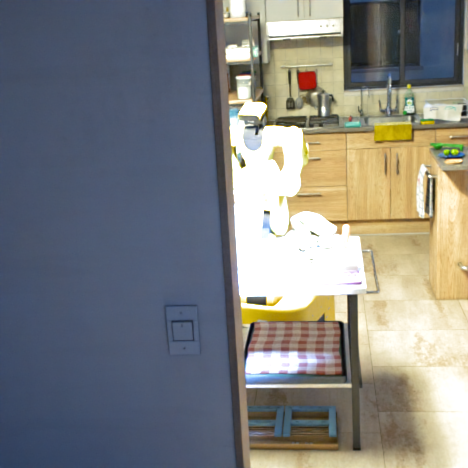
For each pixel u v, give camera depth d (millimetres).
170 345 1763
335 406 3750
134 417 1832
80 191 1693
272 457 3438
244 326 4014
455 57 6663
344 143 6319
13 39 1619
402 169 6326
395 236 6494
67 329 1788
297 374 3402
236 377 1771
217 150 1632
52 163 1683
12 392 1849
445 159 4830
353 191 6419
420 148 6264
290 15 6325
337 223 6574
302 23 6245
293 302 4152
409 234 6525
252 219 3428
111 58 1607
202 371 1780
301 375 3397
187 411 1813
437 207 4930
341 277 3332
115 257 1727
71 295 1764
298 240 3601
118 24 1587
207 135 1629
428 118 6267
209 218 1678
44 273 1756
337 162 6367
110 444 1859
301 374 3400
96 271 1741
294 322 3939
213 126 1623
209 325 1747
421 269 5676
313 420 3637
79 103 1640
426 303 5046
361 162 6346
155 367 1790
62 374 1822
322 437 3532
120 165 1668
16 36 1616
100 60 1611
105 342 1787
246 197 3613
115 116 1640
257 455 3460
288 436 3538
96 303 1762
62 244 1732
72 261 1741
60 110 1649
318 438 3536
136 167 1665
